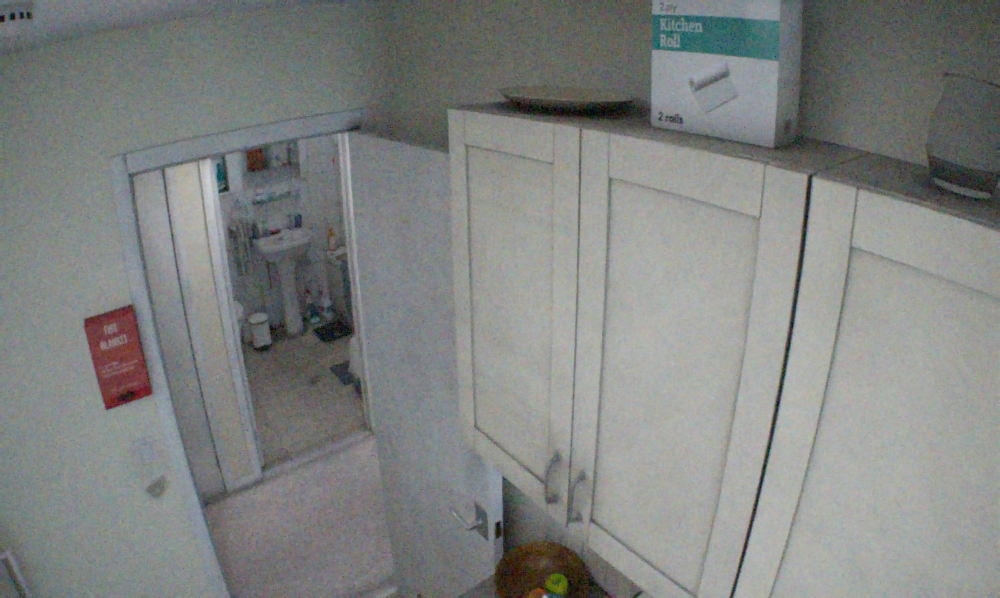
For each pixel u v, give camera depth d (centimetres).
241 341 520.0
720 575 84.4
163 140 159.4
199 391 308.8
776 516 74.1
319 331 532.9
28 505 147.4
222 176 483.3
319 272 566.8
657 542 96.2
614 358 96.9
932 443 54.0
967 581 50.3
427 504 209.3
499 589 155.0
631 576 102.5
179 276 287.7
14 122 126.0
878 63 76.0
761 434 74.4
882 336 58.2
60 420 152.5
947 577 52.8
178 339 294.5
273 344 515.0
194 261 291.8
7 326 135.7
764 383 72.8
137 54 147.1
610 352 97.4
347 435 393.6
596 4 121.9
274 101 180.6
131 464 172.3
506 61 150.8
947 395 51.9
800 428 69.1
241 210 499.8
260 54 173.3
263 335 501.1
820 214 61.9
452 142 121.9
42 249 140.0
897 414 57.7
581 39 128.0
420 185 164.8
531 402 118.9
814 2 82.5
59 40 126.7
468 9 159.0
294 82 183.4
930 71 69.0
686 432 86.7
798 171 63.8
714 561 85.0
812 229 63.2
